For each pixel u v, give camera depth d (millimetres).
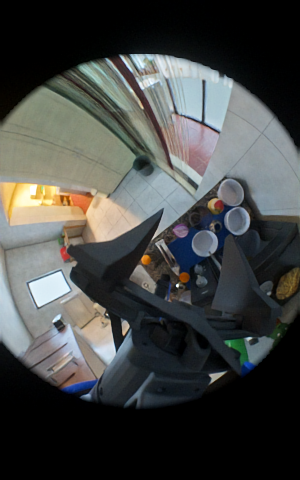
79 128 420
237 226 285
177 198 1212
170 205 1281
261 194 144
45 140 293
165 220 1352
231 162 194
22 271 820
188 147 948
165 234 482
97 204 2075
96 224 2191
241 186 215
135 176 1474
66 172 744
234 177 239
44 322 600
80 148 621
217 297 55
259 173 106
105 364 188
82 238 2714
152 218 71
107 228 1995
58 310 986
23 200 1390
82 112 288
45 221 1314
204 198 357
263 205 157
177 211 1244
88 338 541
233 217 291
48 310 829
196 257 413
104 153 872
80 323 872
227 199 294
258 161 84
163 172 1234
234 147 129
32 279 943
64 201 2559
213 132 655
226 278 54
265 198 132
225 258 64
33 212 1165
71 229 2181
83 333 671
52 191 2616
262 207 167
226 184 279
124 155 1079
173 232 418
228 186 279
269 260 82
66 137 417
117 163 1146
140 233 58
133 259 59
